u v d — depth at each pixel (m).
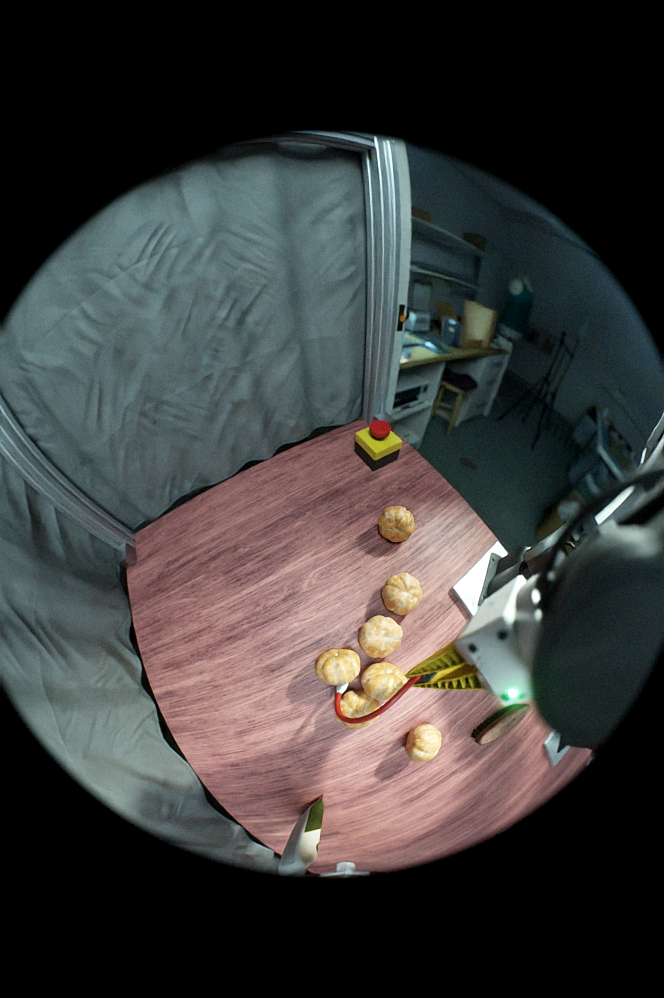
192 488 0.434
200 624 0.292
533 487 1.267
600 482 0.825
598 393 1.050
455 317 1.000
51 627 0.104
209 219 0.082
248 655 0.268
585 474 0.722
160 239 0.074
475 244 0.551
